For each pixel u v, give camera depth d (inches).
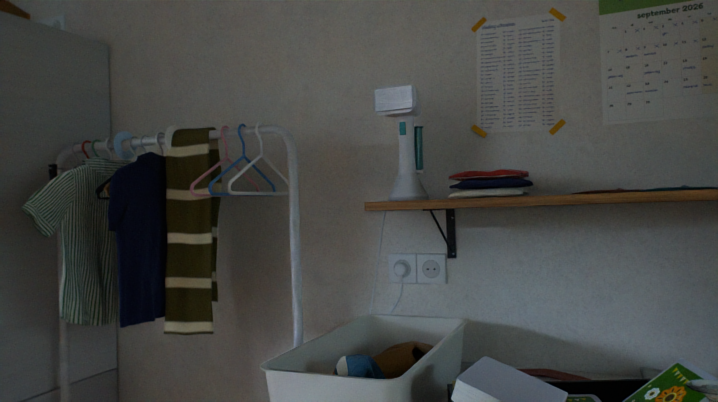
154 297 60.46
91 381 75.15
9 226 65.60
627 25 53.15
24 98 67.90
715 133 50.47
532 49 56.70
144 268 58.64
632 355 53.18
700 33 50.79
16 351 65.85
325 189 66.22
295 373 40.18
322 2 66.33
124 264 56.52
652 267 52.48
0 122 65.09
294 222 54.99
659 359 52.28
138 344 77.95
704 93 50.67
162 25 76.12
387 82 63.05
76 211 60.22
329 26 65.97
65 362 68.00
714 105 50.36
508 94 57.65
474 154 59.13
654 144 52.40
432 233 60.98
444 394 49.47
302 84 67.44
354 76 64.68
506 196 52.91
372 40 63.77
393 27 62.75
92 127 76.74
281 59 68.61
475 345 59.13
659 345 52.27
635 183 53.04
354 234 64.72
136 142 63.13
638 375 52.98
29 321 67.44
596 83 54.38
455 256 59.71
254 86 70.20
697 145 51.02
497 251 58.19
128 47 78.58
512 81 57.49
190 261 59.43
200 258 59.20
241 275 71.04
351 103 64.84
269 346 69.38
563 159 55.59
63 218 59.19
